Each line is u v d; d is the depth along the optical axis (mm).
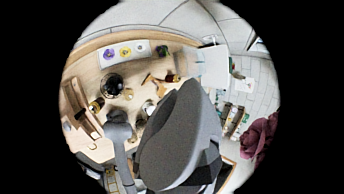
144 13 83
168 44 333
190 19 136
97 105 145
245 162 465
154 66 329
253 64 438
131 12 60
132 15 74
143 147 50
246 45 206
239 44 251
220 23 115
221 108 1379
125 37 165
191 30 229
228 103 1178
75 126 56
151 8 68
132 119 325
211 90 965
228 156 880
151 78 304
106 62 172
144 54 266
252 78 553
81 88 120
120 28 109
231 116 1187
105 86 174
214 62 433
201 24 162
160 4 57
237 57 644
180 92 65
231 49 447
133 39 206
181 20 147
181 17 127
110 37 115
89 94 159
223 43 345
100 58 147
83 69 110
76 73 87
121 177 87
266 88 336
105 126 151
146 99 352
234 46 334
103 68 167
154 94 375
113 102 246
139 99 328
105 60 166
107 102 226
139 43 221
